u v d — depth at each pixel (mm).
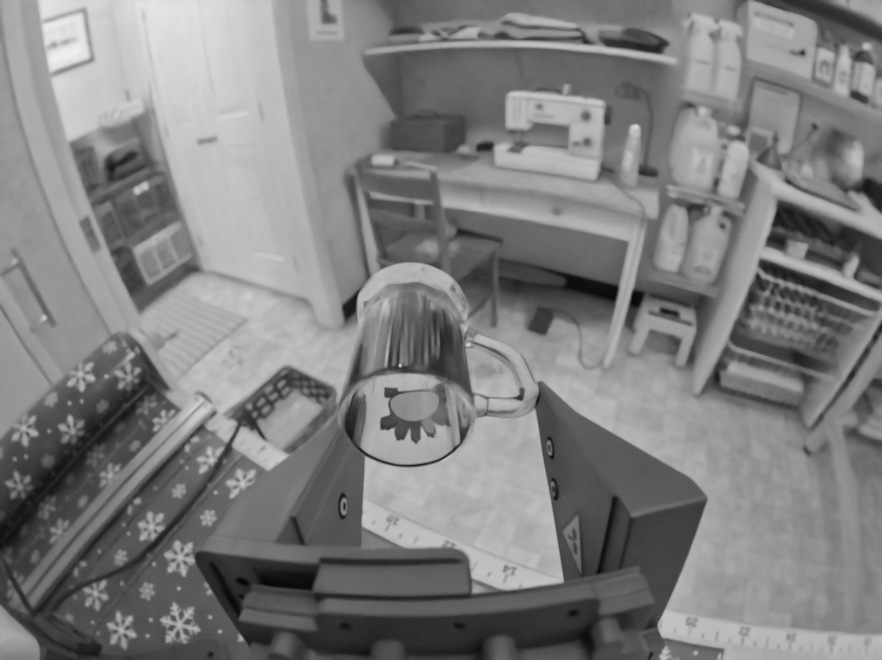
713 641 189
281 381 1576
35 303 670
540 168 1419
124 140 1967
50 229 667
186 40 1410
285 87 1229
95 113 1693
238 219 2038
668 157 1409
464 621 56
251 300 2214
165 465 338
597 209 1275
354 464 129
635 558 75
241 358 1817
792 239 991
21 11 357
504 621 56
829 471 1063
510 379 1640
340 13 1300
